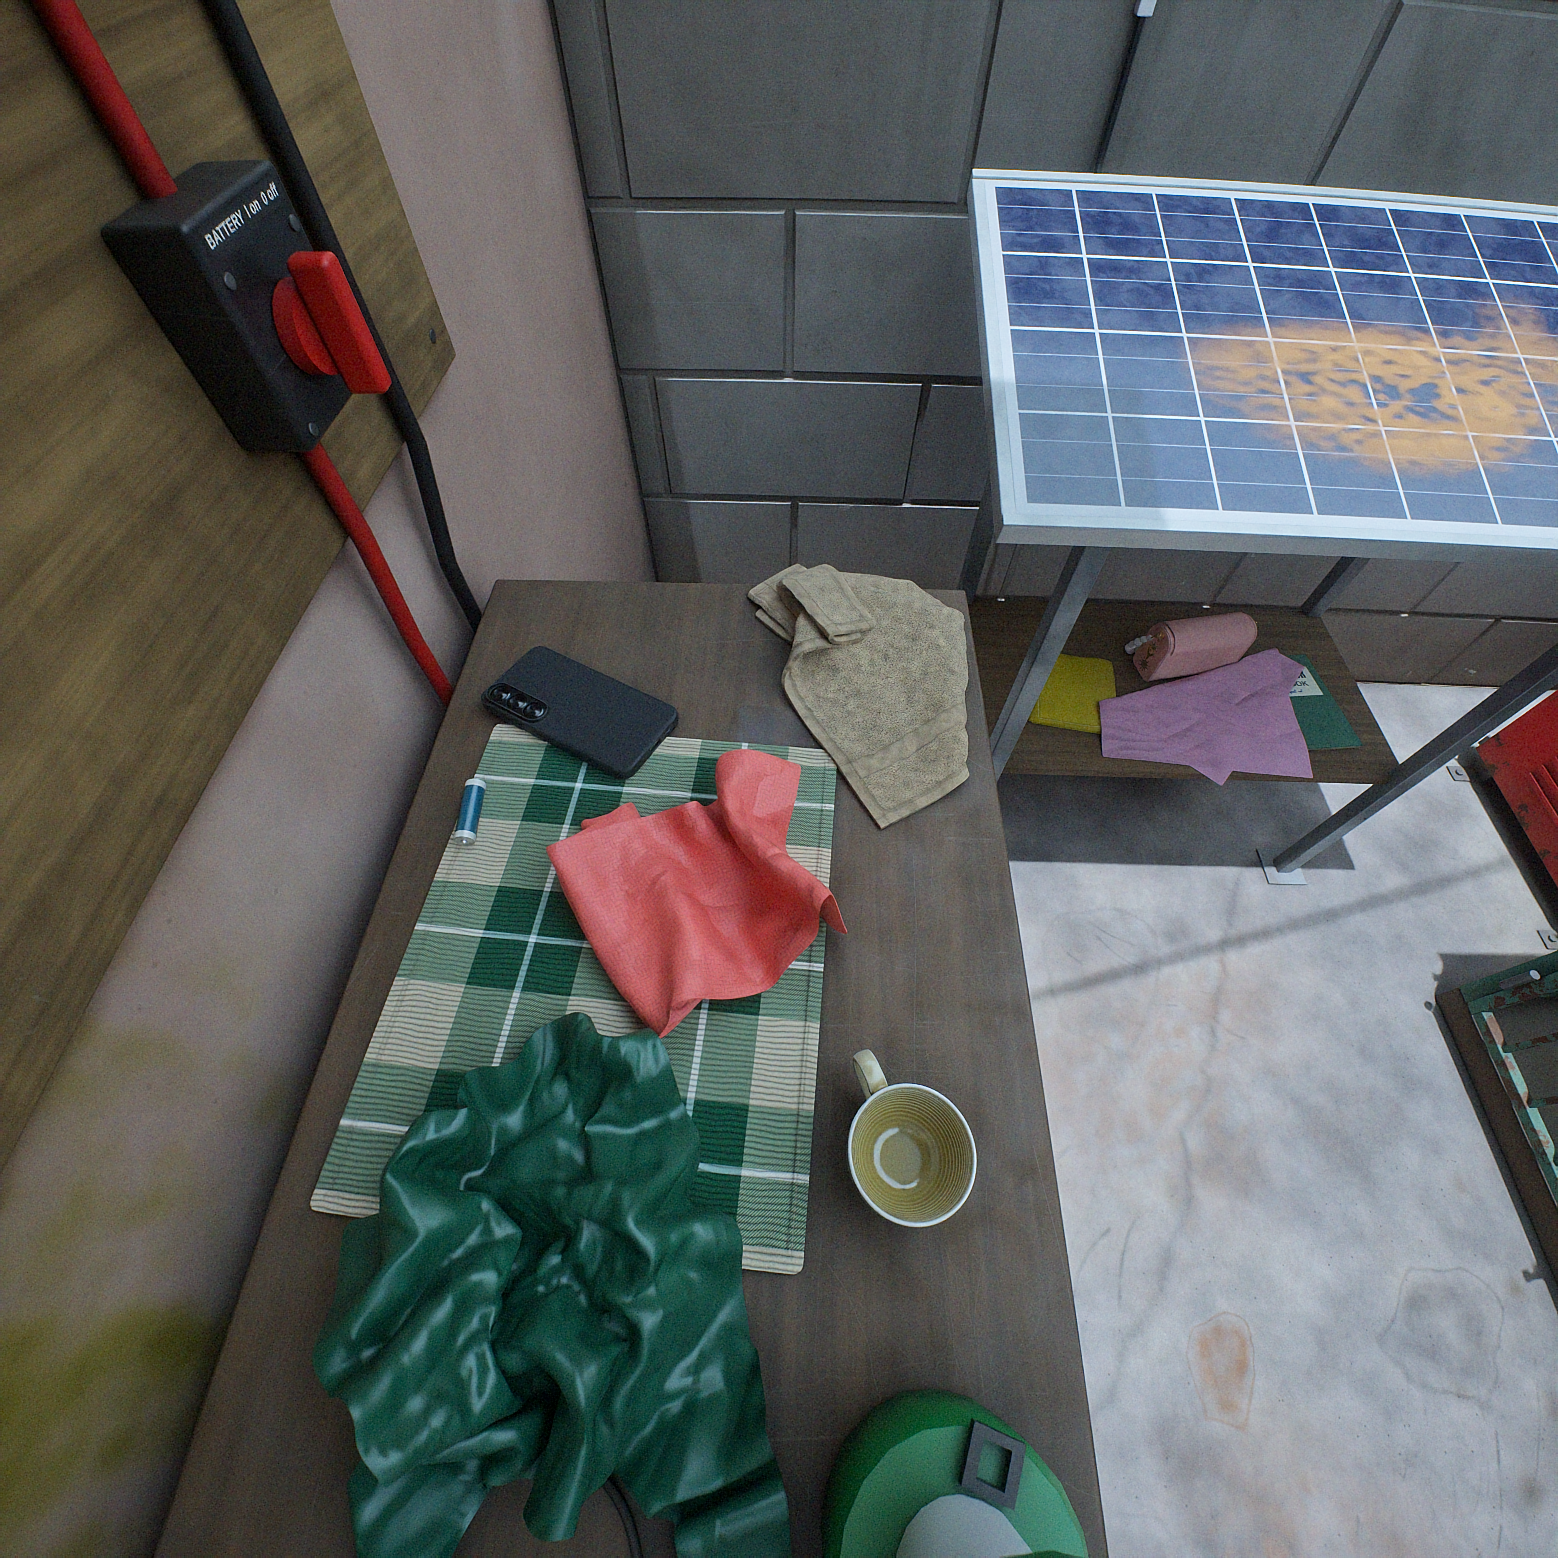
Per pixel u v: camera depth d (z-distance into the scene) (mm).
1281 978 1293
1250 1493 900
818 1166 386
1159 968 1304
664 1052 386
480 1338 301
